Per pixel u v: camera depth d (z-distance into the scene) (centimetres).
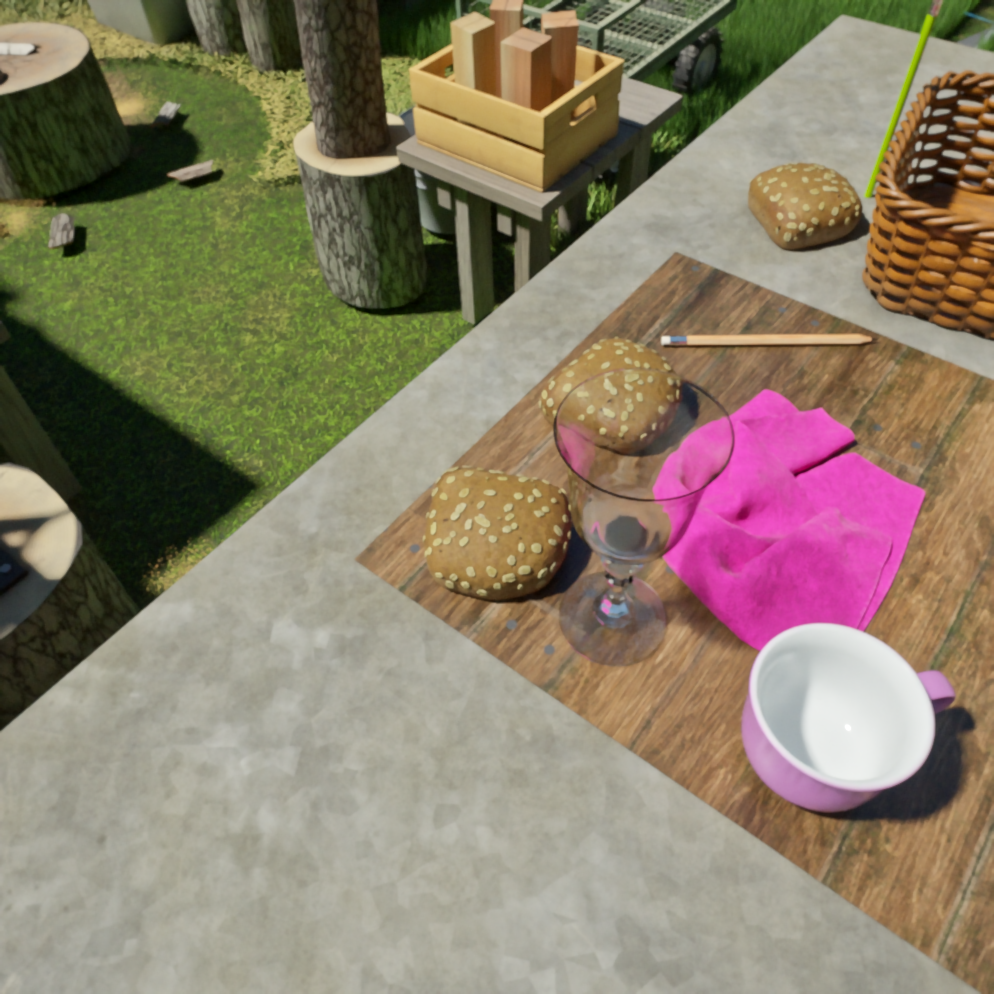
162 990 42.0
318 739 50.0
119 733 50.6
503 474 57.7
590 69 187.0
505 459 63.2
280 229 259.3
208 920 44.0
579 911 43.8
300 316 233.0
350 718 50.8
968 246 64.1
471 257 207.4
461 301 235.1
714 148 90.0
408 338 226.0
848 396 66.3
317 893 44.7
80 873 45.6
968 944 42.2
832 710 49.2
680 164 88.2
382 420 66.2
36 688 130.3
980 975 41.4
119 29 344.3
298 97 305.3
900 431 63.9
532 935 43.1
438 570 54.2
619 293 75.2
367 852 45.9
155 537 186.8
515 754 49.1
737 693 51.0
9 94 244.8
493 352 70.8
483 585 53.7
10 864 46.0
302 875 45.3
